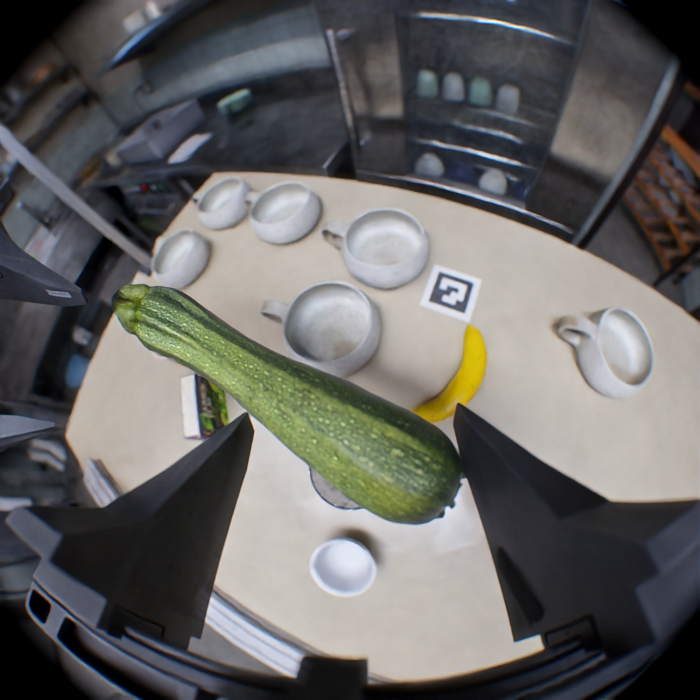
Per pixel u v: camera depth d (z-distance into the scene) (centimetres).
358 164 61.0
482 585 23.8
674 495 19.2
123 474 37.3
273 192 45.4
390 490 7.2
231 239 49.4
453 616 22.8
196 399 31.2
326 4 23.0
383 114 44.4
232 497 7.9
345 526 29.7
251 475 33.8
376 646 22.7
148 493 5.2
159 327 9.7
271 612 26.5
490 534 6.4
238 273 45.8
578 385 29.5
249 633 23.2
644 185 85.0
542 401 30.0
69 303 7.4
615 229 117.9
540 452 28.1
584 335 27.9
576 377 29.8
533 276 35.6
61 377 157.1
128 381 43.5
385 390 34.6
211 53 67.8
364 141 51.8
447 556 26.2
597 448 26.1
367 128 49.4
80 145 104.5
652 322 28.8
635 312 30.1
